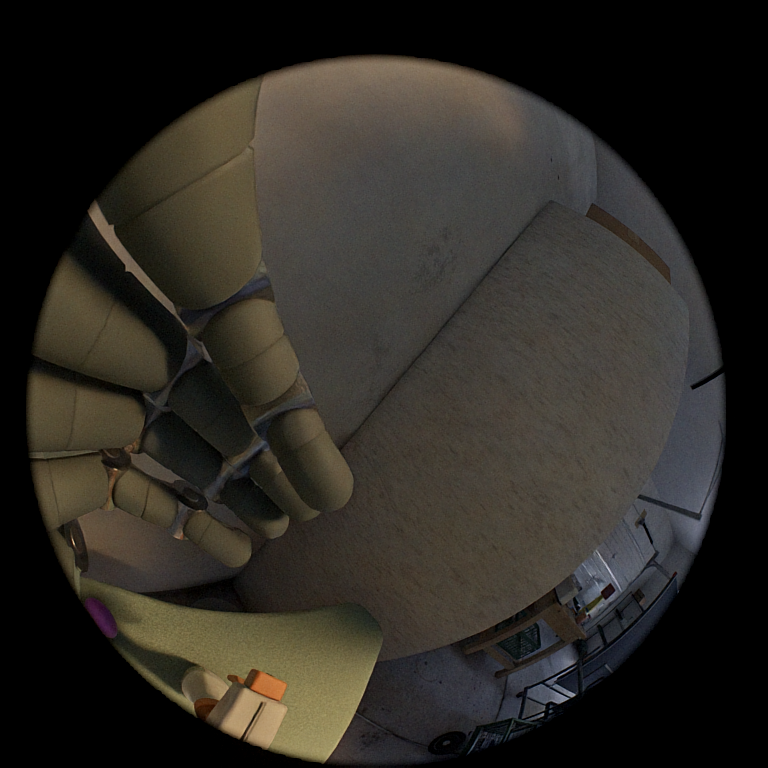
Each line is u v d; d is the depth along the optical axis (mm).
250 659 97
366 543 359
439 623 257
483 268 303
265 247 122
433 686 550
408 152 103
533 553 218
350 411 357
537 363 261
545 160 125
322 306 196
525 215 247
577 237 208
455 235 218
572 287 228
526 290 275
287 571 458
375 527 355
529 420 260
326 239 147
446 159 119
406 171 122
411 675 620
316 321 204
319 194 111
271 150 60
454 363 330
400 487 345
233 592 622
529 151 108
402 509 337
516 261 286
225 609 445
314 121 50
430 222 185
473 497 284
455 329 336
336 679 124
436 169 129
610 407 189
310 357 231
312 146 72
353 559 366
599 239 175
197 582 439
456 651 894
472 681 601
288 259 141
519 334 279
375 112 55
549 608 711
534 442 252
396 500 345
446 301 311
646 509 1297
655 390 132
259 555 531
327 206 123
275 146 58
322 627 194
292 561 451
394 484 352
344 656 164
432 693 489
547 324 255
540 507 230
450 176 141
